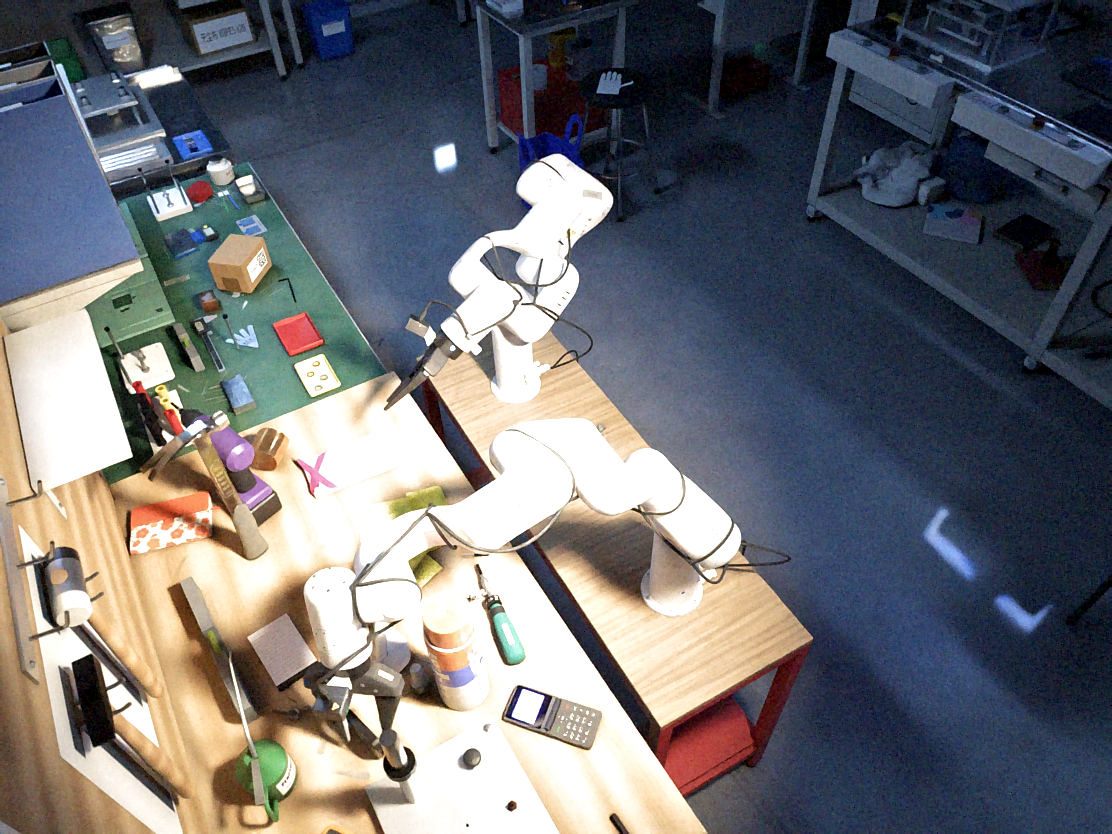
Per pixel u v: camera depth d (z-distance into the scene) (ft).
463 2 17.097
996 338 10.387
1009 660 7.456
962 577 8.060
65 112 4.313
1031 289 10.328
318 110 15.060
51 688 2.726
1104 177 8.156
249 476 5.104
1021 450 9.131
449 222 12.458
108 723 2.773
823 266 11.478
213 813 4.069
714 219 12.319
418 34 17.253
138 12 15.762
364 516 5.283
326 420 5.875
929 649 7.558
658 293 11.169
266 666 4.582
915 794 6.693
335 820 4.035
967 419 9.468
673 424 9.544
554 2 11.587
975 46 9.465
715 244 11.891
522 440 3.893
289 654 4.628
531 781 4.140
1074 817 6.520
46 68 4.587
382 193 13.067
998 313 10.011
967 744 6.954
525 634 4.696
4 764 2.139
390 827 3.945
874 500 8.727
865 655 7.539
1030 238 10.920
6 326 4.794
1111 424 9.353
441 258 11.846
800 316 10.770
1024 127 8.317
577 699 4.426
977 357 10.161
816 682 7.379
